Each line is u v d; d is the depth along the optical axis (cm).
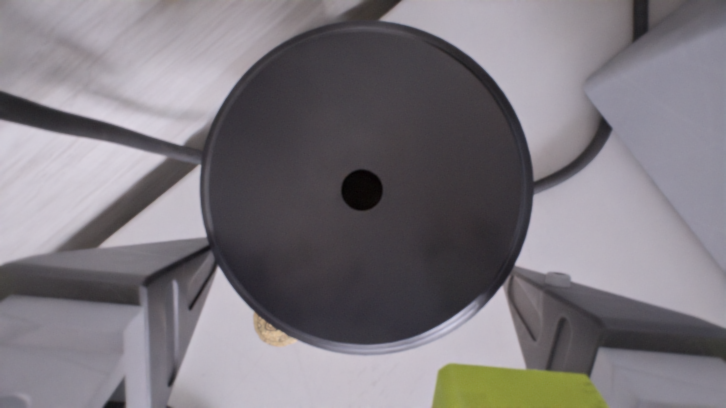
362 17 26.5
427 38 12.4
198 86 20.3
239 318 24.4
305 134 12.2
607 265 23.2
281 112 12.2
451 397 6.6
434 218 12.1
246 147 12.3
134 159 22.4
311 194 12.3
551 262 23.3
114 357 8.0
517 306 13.4
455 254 12.1
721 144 15.8
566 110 23.0
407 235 12.2
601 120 22.6
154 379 9.6
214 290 24.4
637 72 17.1
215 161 12.4
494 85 12.4
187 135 24.2
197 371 24.6
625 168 22.9
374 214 12.2
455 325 12.7
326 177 12.2
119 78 16.0
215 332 24.5
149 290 8.9
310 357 24.3
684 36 14.1
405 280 12.2
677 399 7.9
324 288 12.3
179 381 24.7
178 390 24.8
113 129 14.4
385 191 12.1
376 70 12.0
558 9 22.8
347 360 24.1
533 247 23.4
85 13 12.4
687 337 9.1
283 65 12.2
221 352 24.5
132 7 13.4
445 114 12.0
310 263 12.3
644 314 10.0
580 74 22.9
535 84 23.0
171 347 10.7
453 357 23.8
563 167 22.7
